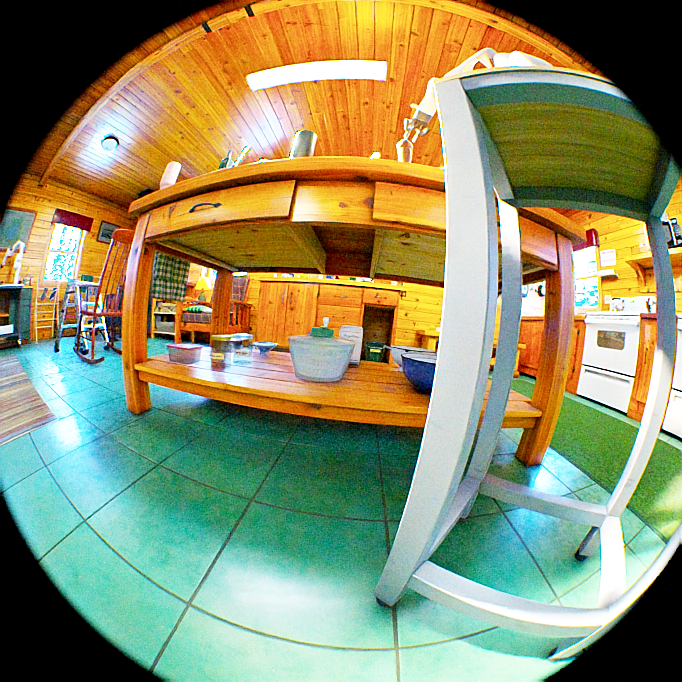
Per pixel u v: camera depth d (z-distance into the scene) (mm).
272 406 666
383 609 213
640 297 1060
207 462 549
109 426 517
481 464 398
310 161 500
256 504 441
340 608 214
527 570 229
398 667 93
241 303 2679
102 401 655
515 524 375
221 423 808
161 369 664
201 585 190
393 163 492
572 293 548
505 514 420
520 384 2154
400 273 1225
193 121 1252
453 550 337
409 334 3097
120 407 675
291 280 2506
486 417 398
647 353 790
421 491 193
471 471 412
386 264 1078
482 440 401
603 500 322
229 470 543
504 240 355
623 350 1105
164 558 206
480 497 506
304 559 314
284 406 664
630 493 145
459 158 150
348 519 442
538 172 242
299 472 602
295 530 386
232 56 512
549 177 239
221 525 347
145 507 300
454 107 136
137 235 585
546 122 122
